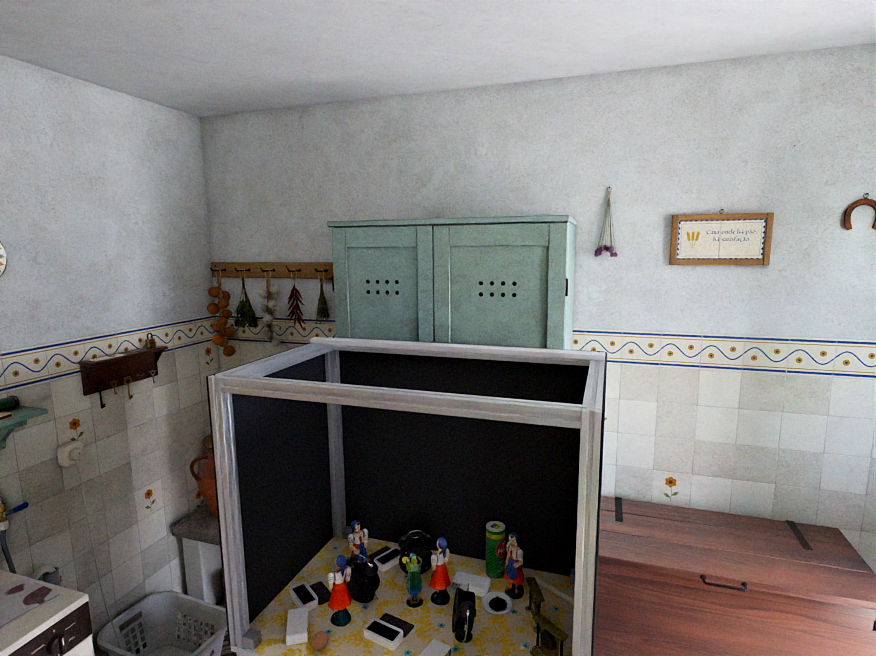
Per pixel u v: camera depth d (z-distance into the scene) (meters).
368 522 1.970
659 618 1.762
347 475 1.968
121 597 2.289
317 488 1.864
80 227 2.044
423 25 1.553
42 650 1.377
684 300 2.029
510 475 1.751
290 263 2.542
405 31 1.595
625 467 2.201
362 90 2.189
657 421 2.129
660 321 2.069
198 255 2.640
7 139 1.784
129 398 2.243
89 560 2.135
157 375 2.423
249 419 1.490
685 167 1.956
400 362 1.820
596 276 2.120
